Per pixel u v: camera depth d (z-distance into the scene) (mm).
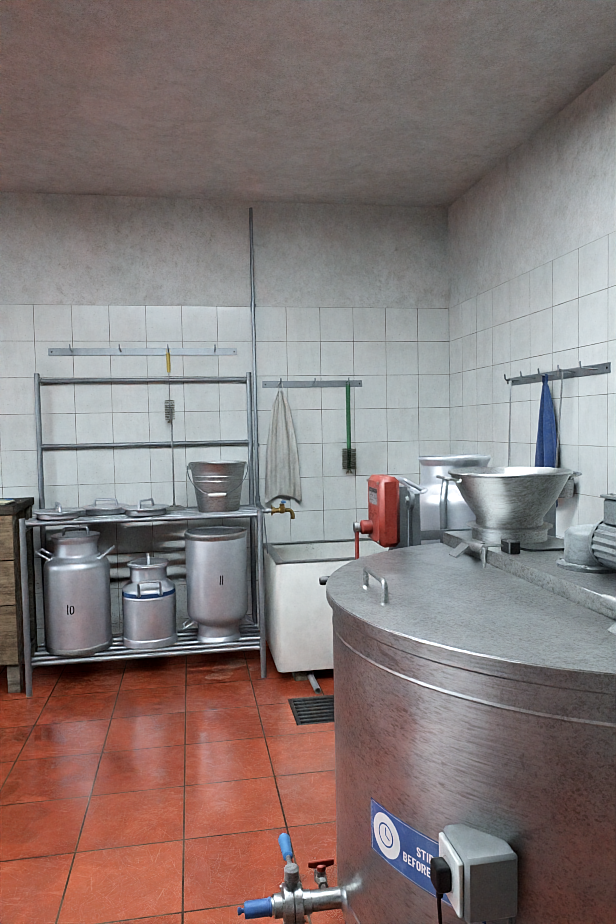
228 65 2447
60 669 3730
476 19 2199
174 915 1823
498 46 2359
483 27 2244
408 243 4079
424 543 2197
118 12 2124
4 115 2798
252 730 2929
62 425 3793
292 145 3154
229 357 3931
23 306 3729
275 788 2455
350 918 1402
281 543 3972
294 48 2346
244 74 2512
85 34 2239
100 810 2335
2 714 3149
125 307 3820
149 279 3835
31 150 3151
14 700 3310
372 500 2084
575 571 1469
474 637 1139
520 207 3227
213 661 3808
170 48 2331
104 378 3783
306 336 4001
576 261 2779
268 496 3941
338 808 1487
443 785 1128
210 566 3546
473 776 1088
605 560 1399
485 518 1862
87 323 3790
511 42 2336
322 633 3464
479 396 3743
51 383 3773
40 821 2277
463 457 2175
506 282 3390
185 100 2701
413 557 1837
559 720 1008
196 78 2534
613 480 2578
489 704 1063
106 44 2299
